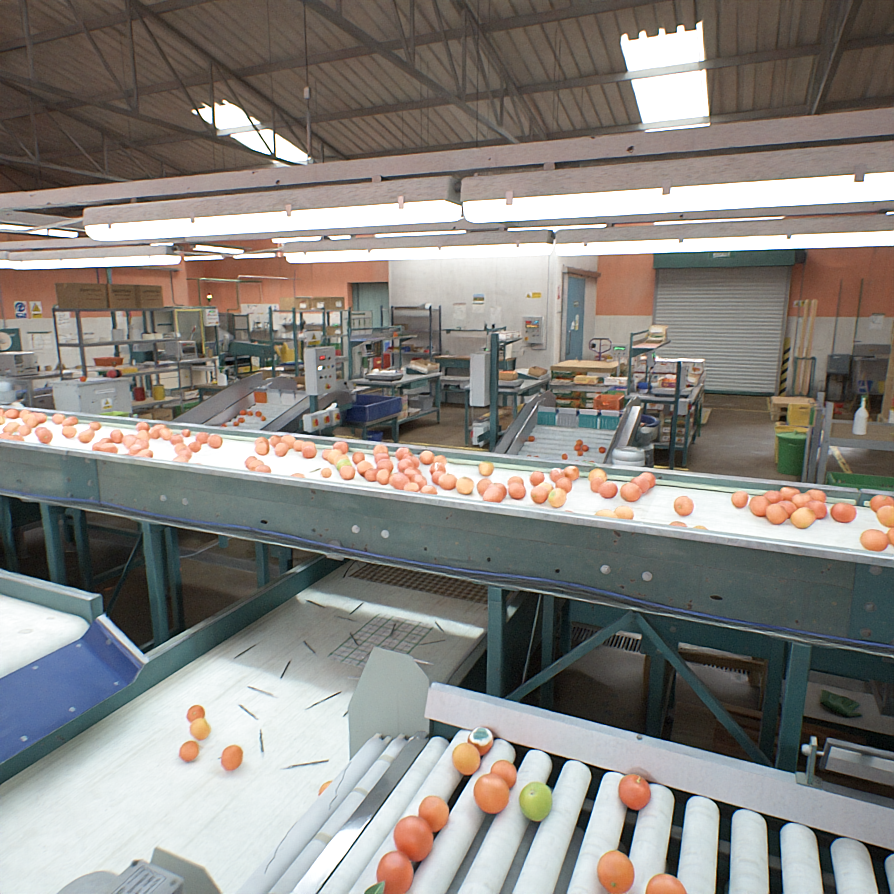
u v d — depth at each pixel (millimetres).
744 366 13348
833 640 1437
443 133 12727
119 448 2735
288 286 17670
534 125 11602
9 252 3913
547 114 11567
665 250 2408
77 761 1753
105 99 12130
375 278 16538
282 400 6512
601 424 5238
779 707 3046
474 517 1757
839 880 1026
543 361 11668
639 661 3439
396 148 13595
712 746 2446
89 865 1428
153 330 9418
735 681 3256
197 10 9340
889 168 1152
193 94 11885
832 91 10106
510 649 2402
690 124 11255
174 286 14224
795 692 1467
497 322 11881
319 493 1958
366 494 1841
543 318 11469
